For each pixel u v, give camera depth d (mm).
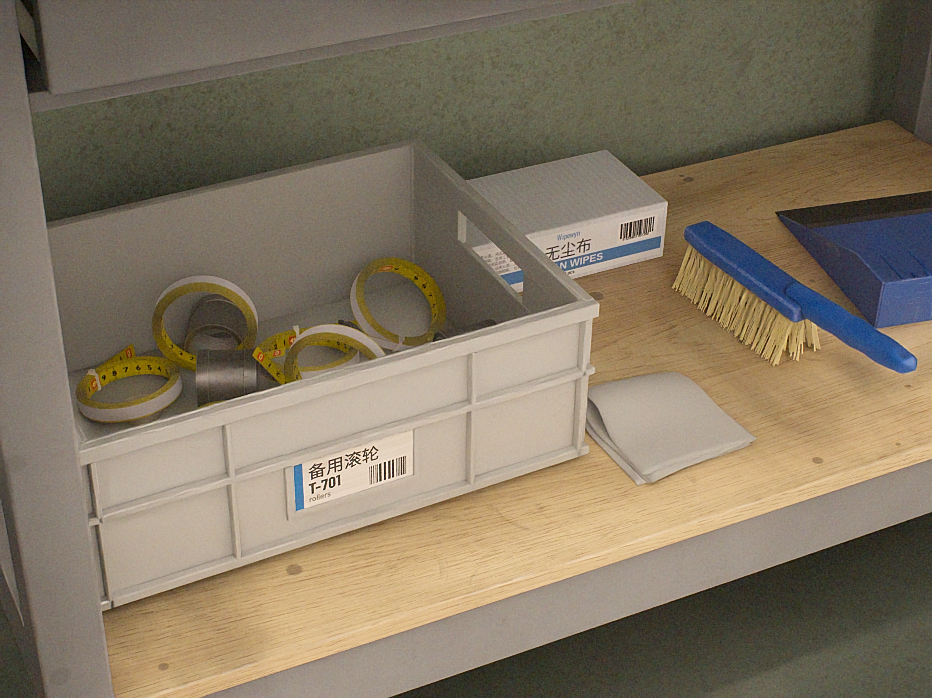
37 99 879
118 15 860
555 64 1702
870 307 1507
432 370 1221
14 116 866
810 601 1571
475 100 1681
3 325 926
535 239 1521
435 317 1458
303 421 1187
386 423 1226
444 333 1375
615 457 1344
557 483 1318
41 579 1030
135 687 1132
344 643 1181
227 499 1191
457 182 1407
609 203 1564
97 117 1509
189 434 1135
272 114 1587
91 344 1409
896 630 1540
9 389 949
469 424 1259
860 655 1513
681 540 1287
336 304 1502
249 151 1597
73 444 988
